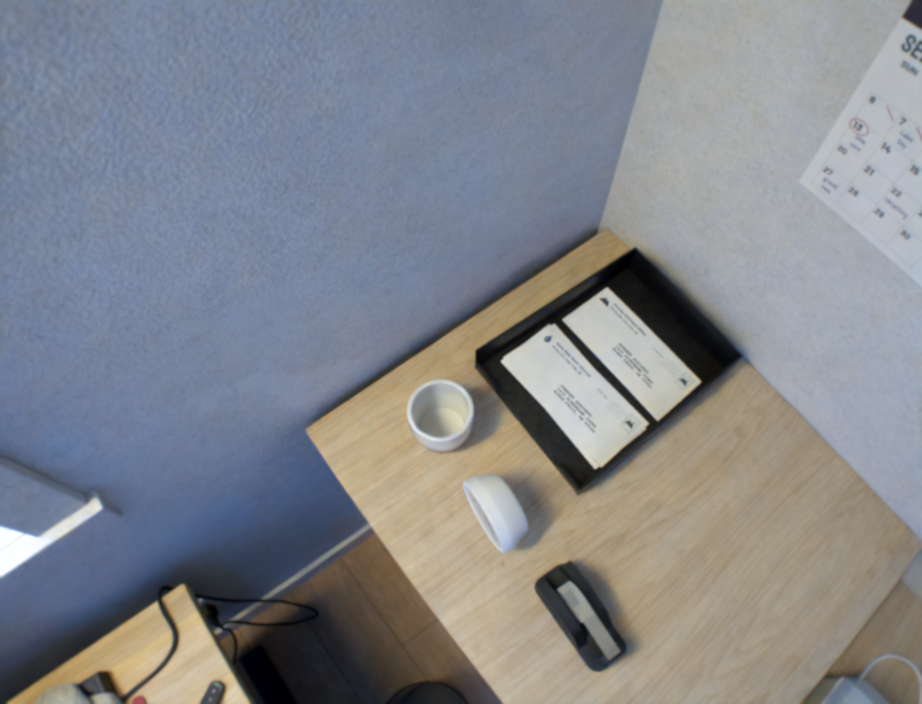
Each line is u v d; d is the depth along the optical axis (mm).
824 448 871
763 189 732
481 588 777
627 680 716
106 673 829
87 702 772
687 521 820
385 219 677
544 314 941
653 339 955
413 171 645
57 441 568
